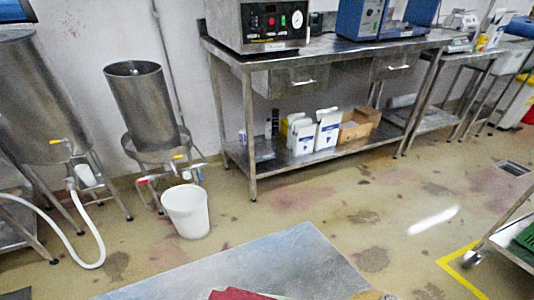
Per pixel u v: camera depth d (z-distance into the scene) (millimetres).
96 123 1729
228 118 2112
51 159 1332
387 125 2441
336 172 2339
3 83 1074
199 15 1591
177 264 1641
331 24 1915
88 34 1433
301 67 1466
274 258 499
